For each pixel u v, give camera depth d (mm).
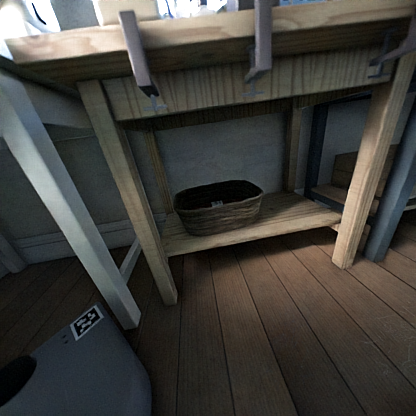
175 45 227
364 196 466
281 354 395
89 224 372
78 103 425
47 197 311
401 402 306
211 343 437
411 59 336
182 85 314
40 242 856
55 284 727
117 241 911
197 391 358
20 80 280
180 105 327
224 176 854
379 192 634
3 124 257
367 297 488
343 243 556
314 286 543
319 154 787
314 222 567
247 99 338
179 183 839
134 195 381
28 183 750
